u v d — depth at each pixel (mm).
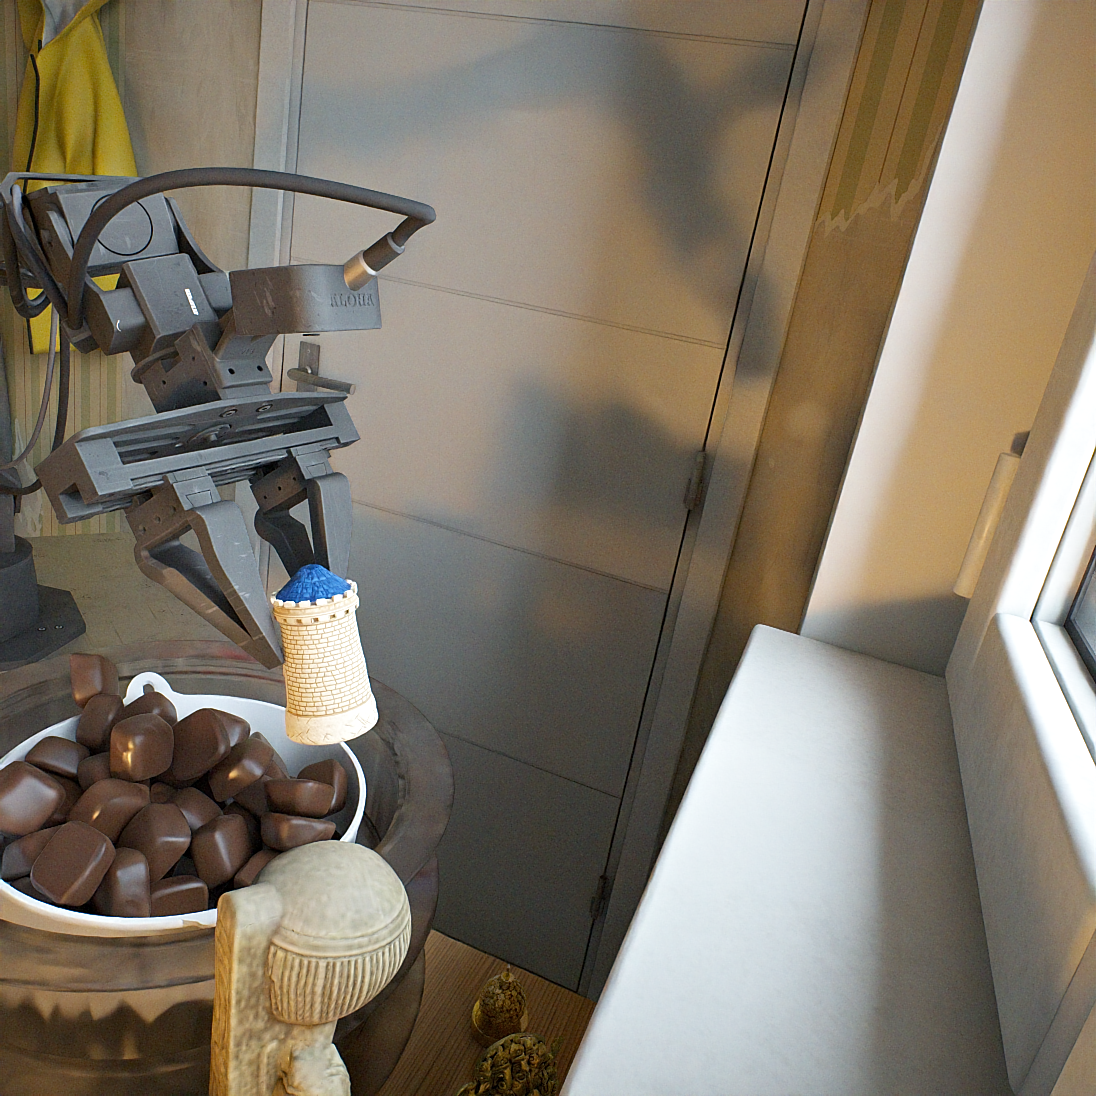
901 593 530
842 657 531
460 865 1674
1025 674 342
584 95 1242
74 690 474
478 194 1332
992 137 456
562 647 1477
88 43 1400
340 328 339
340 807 476
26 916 368
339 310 338
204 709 461
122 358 1657
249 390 383
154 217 398
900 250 1149
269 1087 261
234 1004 246
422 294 1406
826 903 314
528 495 1429
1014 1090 230
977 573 470
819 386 1227
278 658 386
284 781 450
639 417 1330
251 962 245
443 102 1316
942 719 474
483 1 1259
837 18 1099
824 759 411
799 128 1145
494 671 1537
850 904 316
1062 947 222
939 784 408
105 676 483
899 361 497
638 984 264
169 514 361
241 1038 251
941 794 399
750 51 1153
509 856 1627
